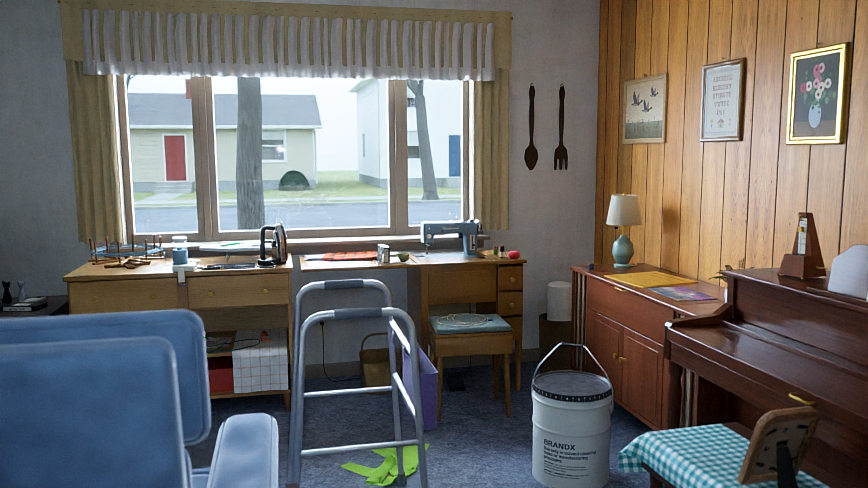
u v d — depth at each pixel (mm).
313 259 3900
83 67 3691
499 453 3165
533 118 4331
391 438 3338
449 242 4315
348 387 4064
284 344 3695
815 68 2618
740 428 2180
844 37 2489
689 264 3488
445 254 4095
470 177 4356
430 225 3984
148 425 1234
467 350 3510
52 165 3783
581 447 2772
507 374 3568
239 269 3497
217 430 3448
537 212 4432
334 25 3917
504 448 3218
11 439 1183
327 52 3929
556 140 4400
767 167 2906
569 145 4423
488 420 3553
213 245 3820
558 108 4377
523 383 4114
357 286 2687
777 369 2037
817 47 2615
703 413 2698
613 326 3346
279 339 3803
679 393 2571
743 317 2537
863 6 2405
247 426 1919
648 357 3027
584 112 4418
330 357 4254
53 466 1217
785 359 2133
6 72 3679
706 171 3323
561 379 2969
